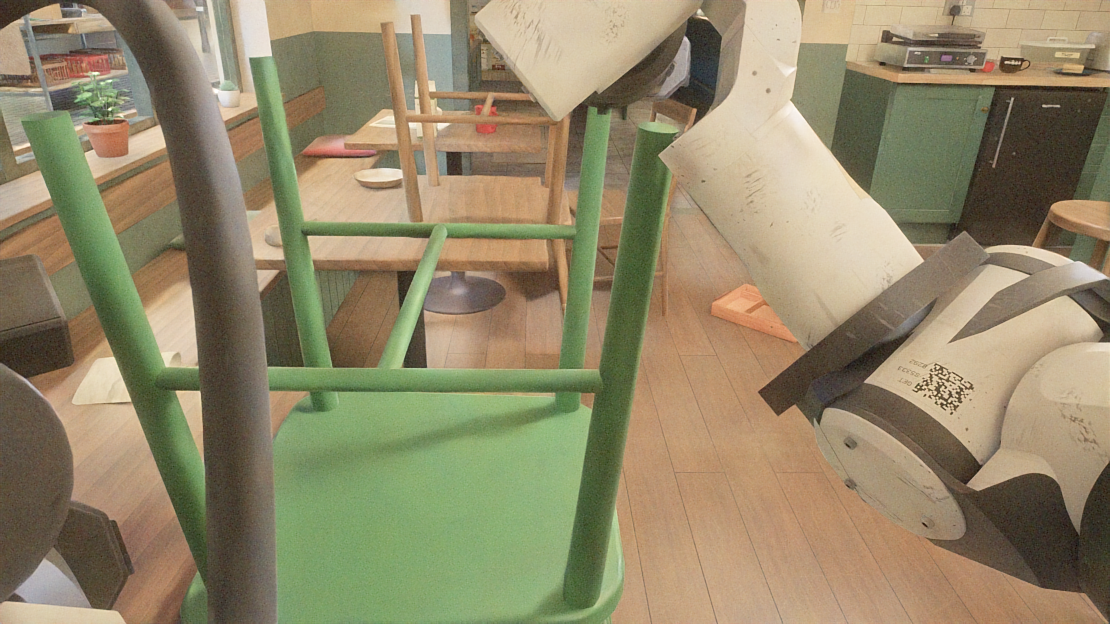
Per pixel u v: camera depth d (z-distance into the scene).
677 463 2.068
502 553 0.680
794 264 0.334
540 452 0.827
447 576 0.652
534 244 1.571
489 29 0.328
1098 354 0.278
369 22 3.822
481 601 0.626
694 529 1.819
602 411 0.526
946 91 3.494
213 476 0.076
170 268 2.153
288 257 0.826
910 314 0.320
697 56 9.038
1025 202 3.703
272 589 0.078
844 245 0.326
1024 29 3.931
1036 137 3.562
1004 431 0.289
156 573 0.685
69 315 1.827
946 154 3.633
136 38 0.087
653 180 0.440
